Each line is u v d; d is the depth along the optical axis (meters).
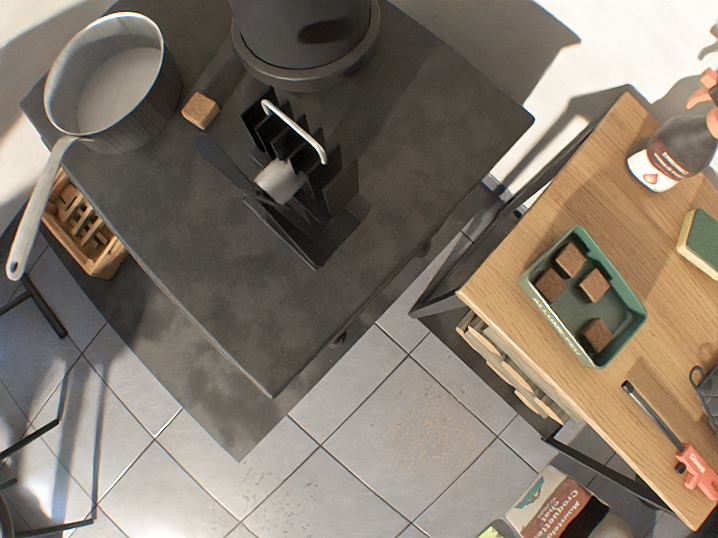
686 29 0.458
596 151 0.605
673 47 0.501
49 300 1.319
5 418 1.274
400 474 1.272
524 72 0.823
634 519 1.248
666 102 0.594
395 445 1.281
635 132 0.610
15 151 1.099
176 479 1.265
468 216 1.347
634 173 0.587
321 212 0.426
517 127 0.545
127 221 0.532
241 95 0.549
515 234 0.592
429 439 1.283
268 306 0.522
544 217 0.595
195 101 0.526
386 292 1.324
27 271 1.329
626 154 0.602
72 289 1.323
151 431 1.280
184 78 0.552
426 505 1.262
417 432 1.285
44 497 1.247
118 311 1.315
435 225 0.533
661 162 0.524
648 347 0.577
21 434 1.270
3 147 1.044
